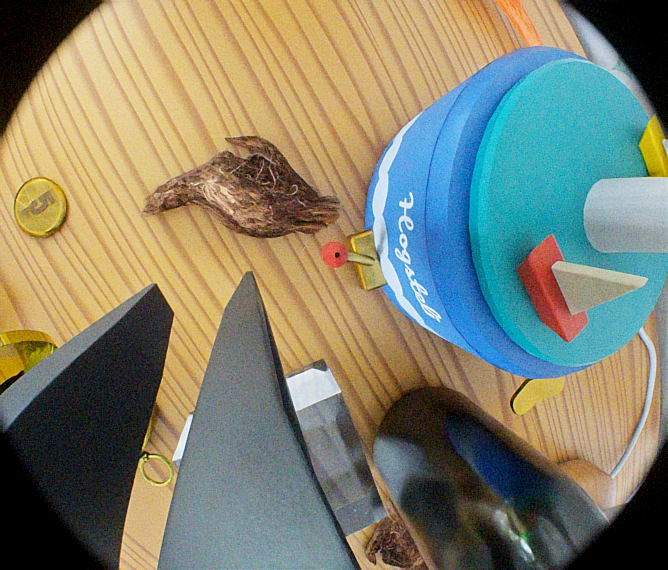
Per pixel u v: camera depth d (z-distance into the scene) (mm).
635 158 86
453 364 161
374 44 129
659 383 216
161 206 115
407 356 154
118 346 58
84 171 111
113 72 108
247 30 117
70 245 113
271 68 122
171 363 129
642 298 94
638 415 213
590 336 90
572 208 81
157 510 136
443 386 161
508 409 175
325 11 123
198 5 111
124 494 56
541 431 185
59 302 115
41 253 111
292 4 119
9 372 96
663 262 96
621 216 72
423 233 87
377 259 126
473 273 85
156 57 111
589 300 67
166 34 110
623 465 220
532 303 82
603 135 81
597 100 79
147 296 68
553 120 76
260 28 118
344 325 144
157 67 112
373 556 162
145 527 136
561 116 77
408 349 154
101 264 117
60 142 107
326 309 141
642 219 67
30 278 111
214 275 128
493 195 75
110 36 105
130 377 61
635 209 68
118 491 55
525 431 181
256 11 117
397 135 126
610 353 94
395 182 105
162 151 117
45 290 113
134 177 116
